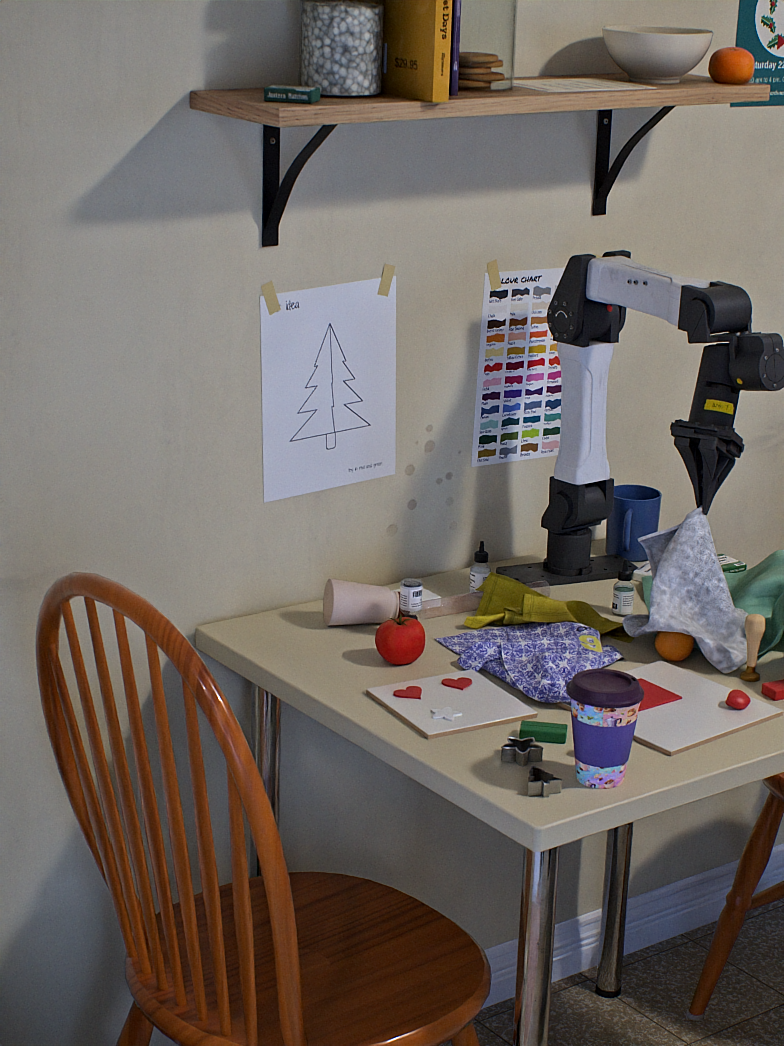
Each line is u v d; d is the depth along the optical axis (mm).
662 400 3092
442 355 2812
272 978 2419
